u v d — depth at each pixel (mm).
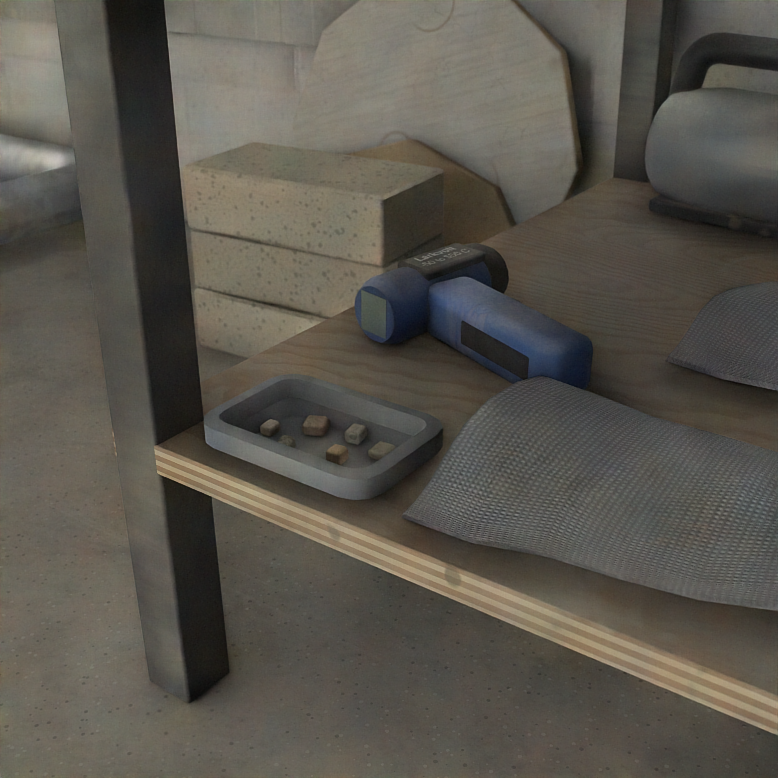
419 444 511
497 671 656
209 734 610
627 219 897
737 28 964
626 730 610
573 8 1051
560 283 761
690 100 860
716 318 615
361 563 760
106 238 514
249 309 1048
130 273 512
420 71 1130
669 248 829
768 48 818
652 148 874
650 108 972
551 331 590
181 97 1421
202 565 608
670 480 466
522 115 1071
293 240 983
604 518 442
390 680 650
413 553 467
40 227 1376
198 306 1085
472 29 1084
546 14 1070
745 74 975
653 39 946
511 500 452
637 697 634
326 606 716
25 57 1585
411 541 472
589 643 425
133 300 519
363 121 1186
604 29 1040
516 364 594
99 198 506
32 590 734
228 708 629
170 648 620
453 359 645
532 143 1071
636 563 423
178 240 528
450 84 1112
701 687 400
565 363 576
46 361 1078
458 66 1102
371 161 1025
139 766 588
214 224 1028
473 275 680
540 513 445
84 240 1430
